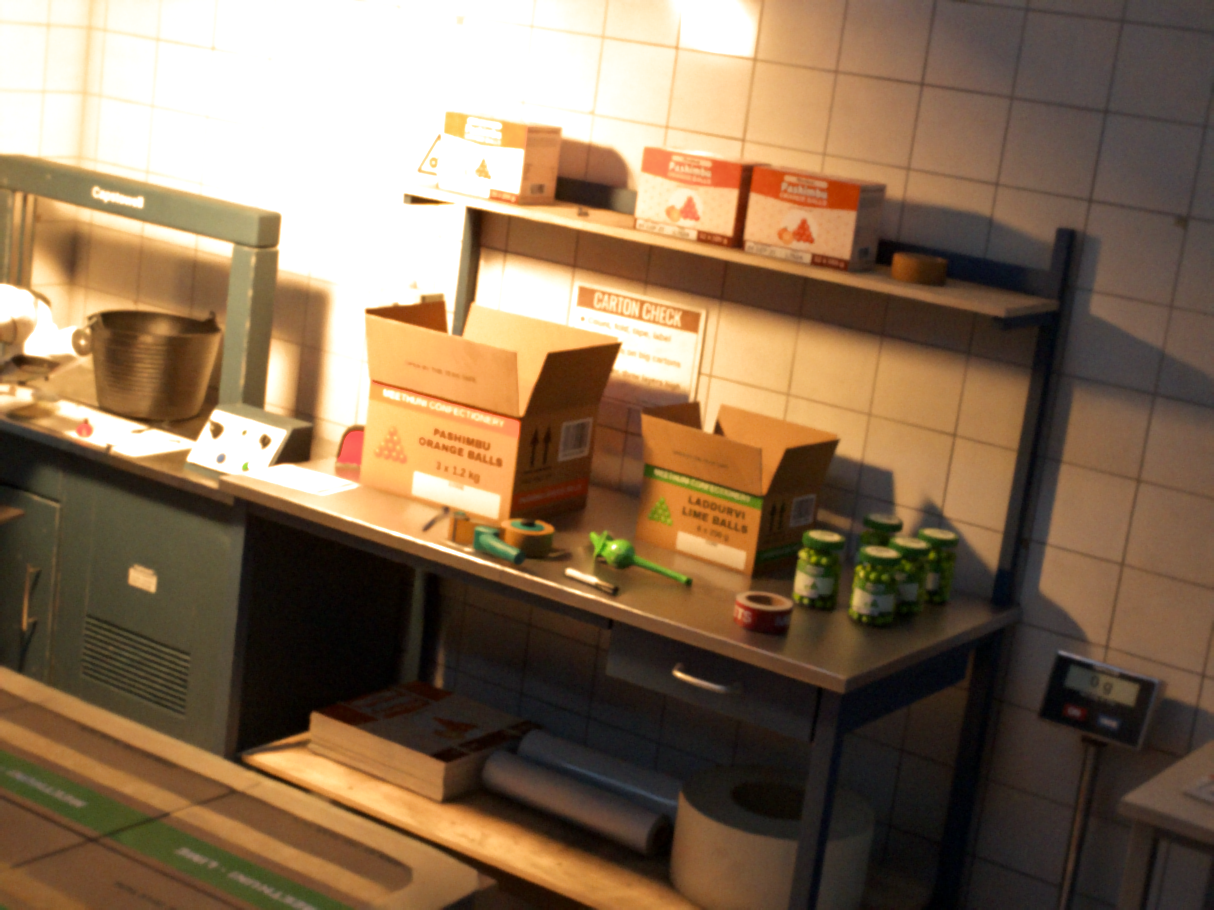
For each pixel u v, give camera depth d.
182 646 4.955
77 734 2.959
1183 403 4.152
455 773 4.678
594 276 4.906
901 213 4.449
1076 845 4.289
